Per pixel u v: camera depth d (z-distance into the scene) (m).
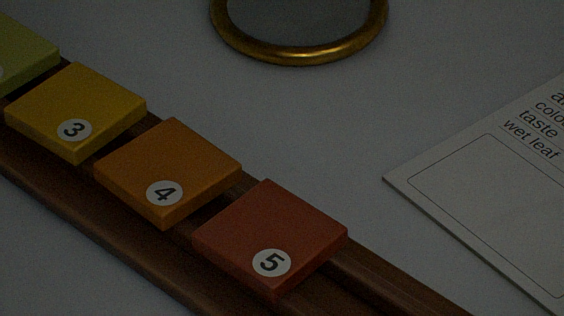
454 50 0.678
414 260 0.572
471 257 0.573
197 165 0.575
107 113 0.600
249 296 0.545
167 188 0.564
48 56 0.632
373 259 0.561
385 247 0.577
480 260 0.572
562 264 0.567
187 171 0.572
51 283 0.562
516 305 0.553
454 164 0.612
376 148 0.624
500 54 0.676
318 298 0.545
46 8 0.704
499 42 0.683
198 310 0.544
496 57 0.674
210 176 0.570
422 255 0.574
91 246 0.577
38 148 0.608
